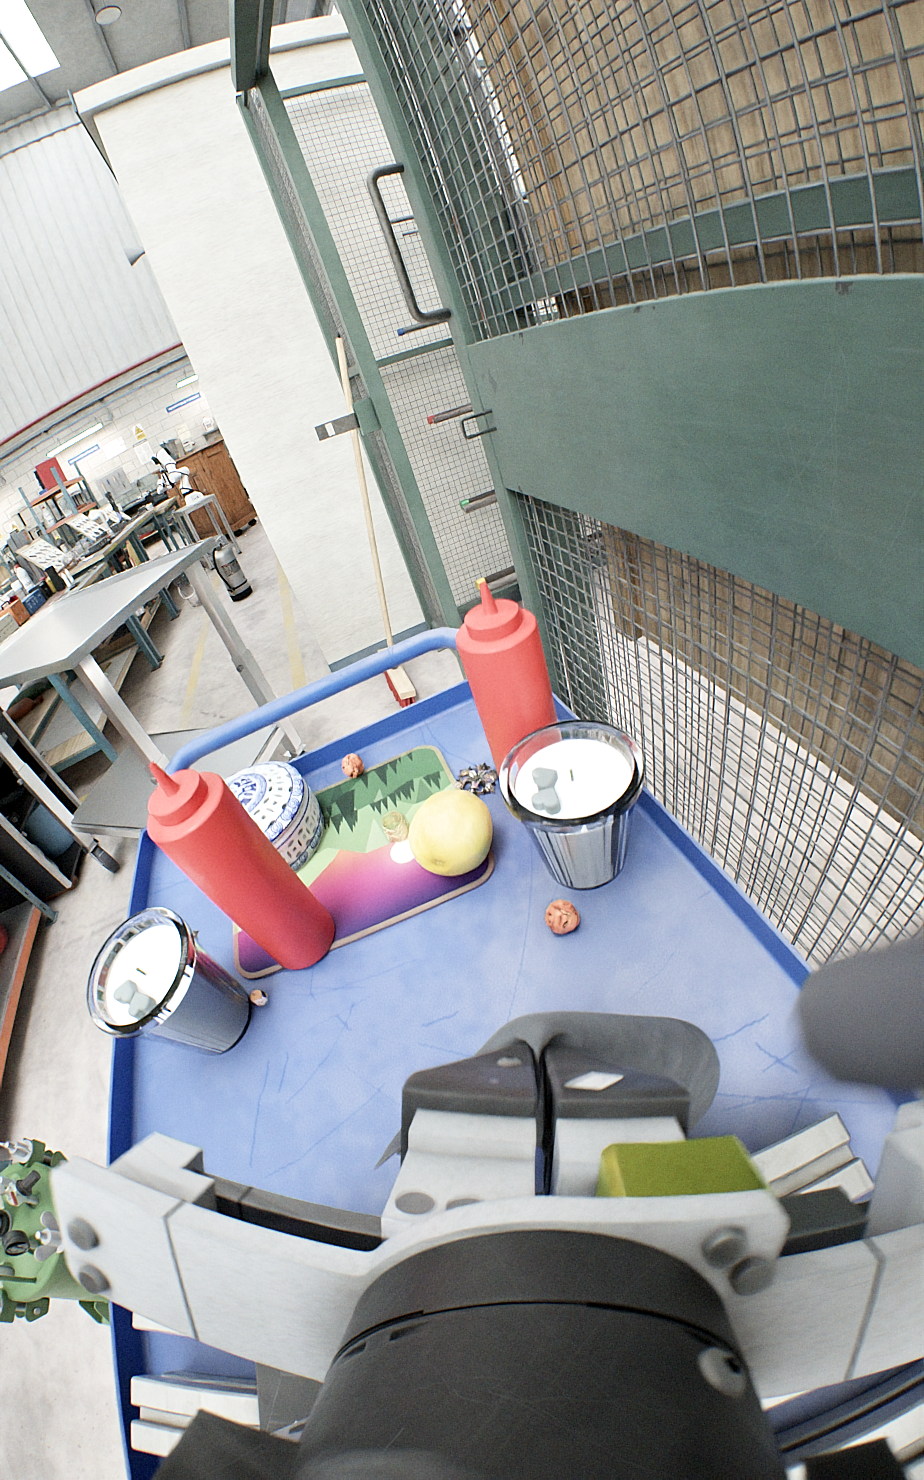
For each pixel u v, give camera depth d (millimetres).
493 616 327
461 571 2293
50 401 7250
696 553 384
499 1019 288
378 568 1860
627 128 219
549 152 338
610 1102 78
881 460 198
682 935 292
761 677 505
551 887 352
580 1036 138
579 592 785
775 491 278
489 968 318
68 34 3127
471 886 370
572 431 469
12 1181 567
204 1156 252
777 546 298
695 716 1534
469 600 2291
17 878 1616
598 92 276
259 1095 282
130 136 1037
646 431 368
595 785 307
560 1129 75
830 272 228
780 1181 150
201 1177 70
